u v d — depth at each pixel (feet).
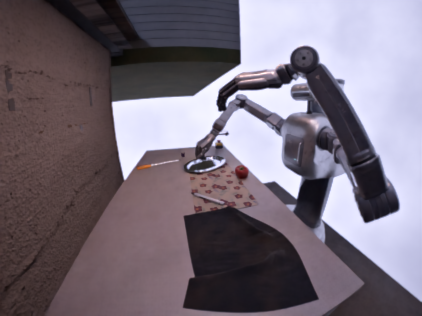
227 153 4.577
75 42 2.205
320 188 3.235
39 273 1.057
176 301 0.865
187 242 1.494
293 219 1.784
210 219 1.872
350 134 0.971
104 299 0.757
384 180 0.856
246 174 2.916
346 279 0.881
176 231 1.647
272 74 1.286
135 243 1.402
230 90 1.454
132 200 2.195
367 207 0.943
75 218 2.207
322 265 1.083
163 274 1.093
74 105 2.521
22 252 0.932
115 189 4.377
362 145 0.920
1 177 0.897
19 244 0.933
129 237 1.471
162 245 1.425
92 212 2.858
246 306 0.833
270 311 0.777
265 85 1.326
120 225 1.636
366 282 2.236
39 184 1.492
